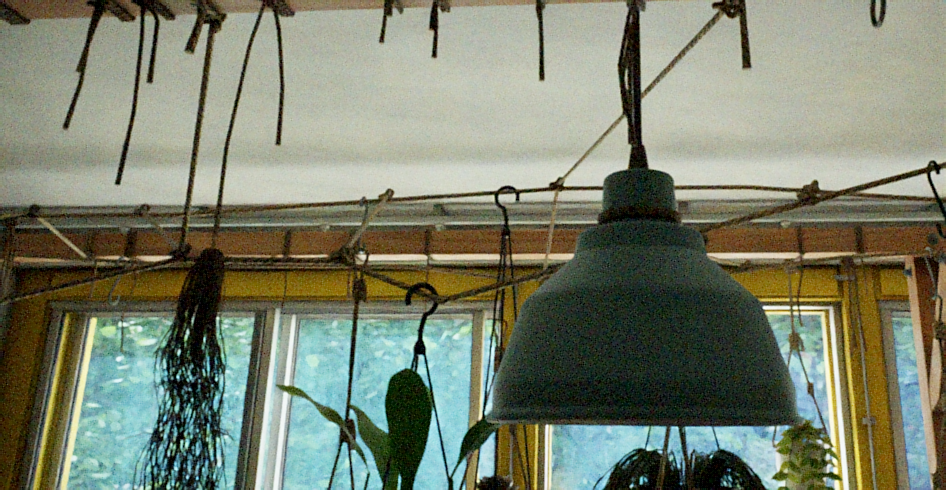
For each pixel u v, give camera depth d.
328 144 1.411
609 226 0.541
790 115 1.263
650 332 0.469
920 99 1.199
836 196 0.813
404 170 1.544
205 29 1.016
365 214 1.118
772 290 1.811
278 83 1.170
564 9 0.960
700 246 0.550
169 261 0.844
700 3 0.943
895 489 1.689
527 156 1.460
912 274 1.472
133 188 1.676
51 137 1.393
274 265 1.325
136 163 1.522
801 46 1.043
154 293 1.916
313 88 1.185
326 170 1.549
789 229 1.457
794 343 1.628
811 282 1.809
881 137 1.350
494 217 1.753
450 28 1.007
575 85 1.165
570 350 0.476
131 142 1.412
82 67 0.606
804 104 1.221
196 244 1.533
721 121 1.290
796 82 1.147
